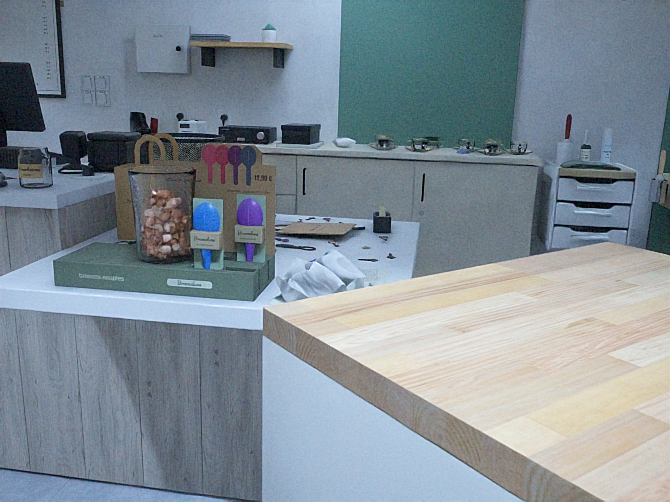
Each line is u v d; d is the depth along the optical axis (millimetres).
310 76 3621
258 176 1537
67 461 1998
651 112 3387
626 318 820
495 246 3262
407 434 616
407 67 3509
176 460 1934
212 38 3476
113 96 3829
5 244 1853
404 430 619
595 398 600
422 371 648
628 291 934
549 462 493
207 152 1543
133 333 1855
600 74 3383
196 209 1419
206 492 1944
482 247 3274
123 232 1937
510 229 3230
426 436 594
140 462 1956
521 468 506
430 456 593
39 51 3825
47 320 1891
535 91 3453
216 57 3679
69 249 1810
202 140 2000
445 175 3218
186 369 1856
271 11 3571
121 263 1462
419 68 3500
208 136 2204
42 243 1834
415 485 616
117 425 1938
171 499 1936
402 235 2106
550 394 606
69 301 1442
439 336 742
